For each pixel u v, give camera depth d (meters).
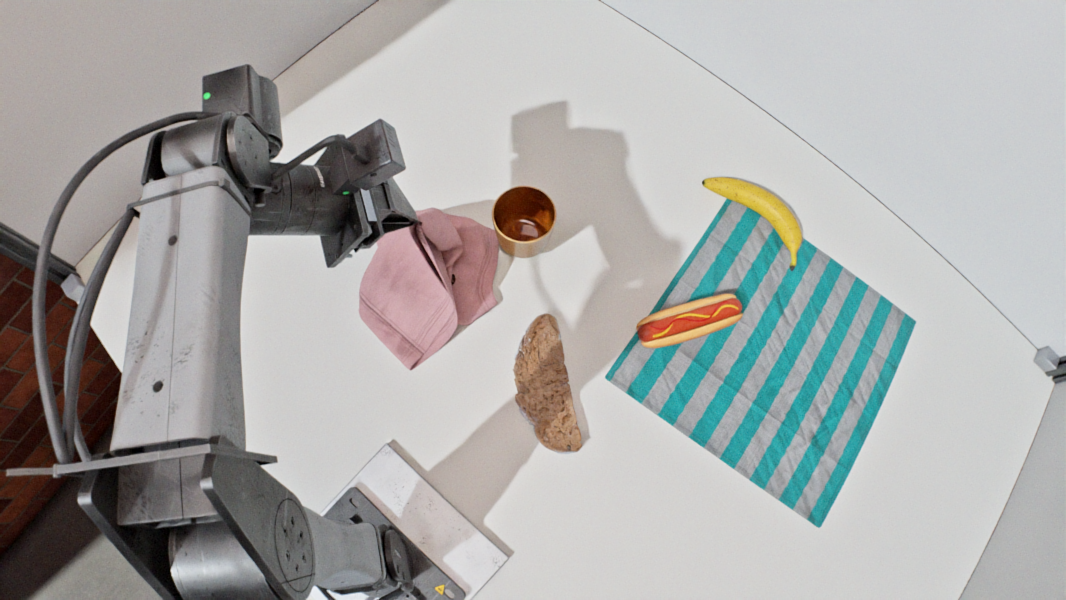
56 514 1.378
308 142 0.823
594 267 0.767
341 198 0.463
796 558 0.645
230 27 0.723
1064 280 0.629
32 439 1.203
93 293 0.263
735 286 0.763
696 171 0.822
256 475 0.266
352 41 0.892
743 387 0.716
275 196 0.419
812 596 0.629
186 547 0.257
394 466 0.665
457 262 0.759
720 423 0.701
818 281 0.769
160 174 0.326
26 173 0.585
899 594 0.626
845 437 0.696
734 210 0.802
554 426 0.687
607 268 0.767
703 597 0.630
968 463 0.684
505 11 0.919
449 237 0.673
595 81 0.872
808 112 0.802
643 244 0.780
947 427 0.702
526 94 0.860
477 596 0.627
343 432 0.686
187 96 0.743
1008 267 0.698
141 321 0.270
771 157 0.836
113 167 0.707
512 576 0.636
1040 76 0.489
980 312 0.762
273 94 0.438
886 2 0.574
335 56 0.881
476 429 0.693
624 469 0.681
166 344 0.263
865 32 0.628
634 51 0.897
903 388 0.720
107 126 0.655
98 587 1.318
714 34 0.820
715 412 0.705
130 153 0.719
